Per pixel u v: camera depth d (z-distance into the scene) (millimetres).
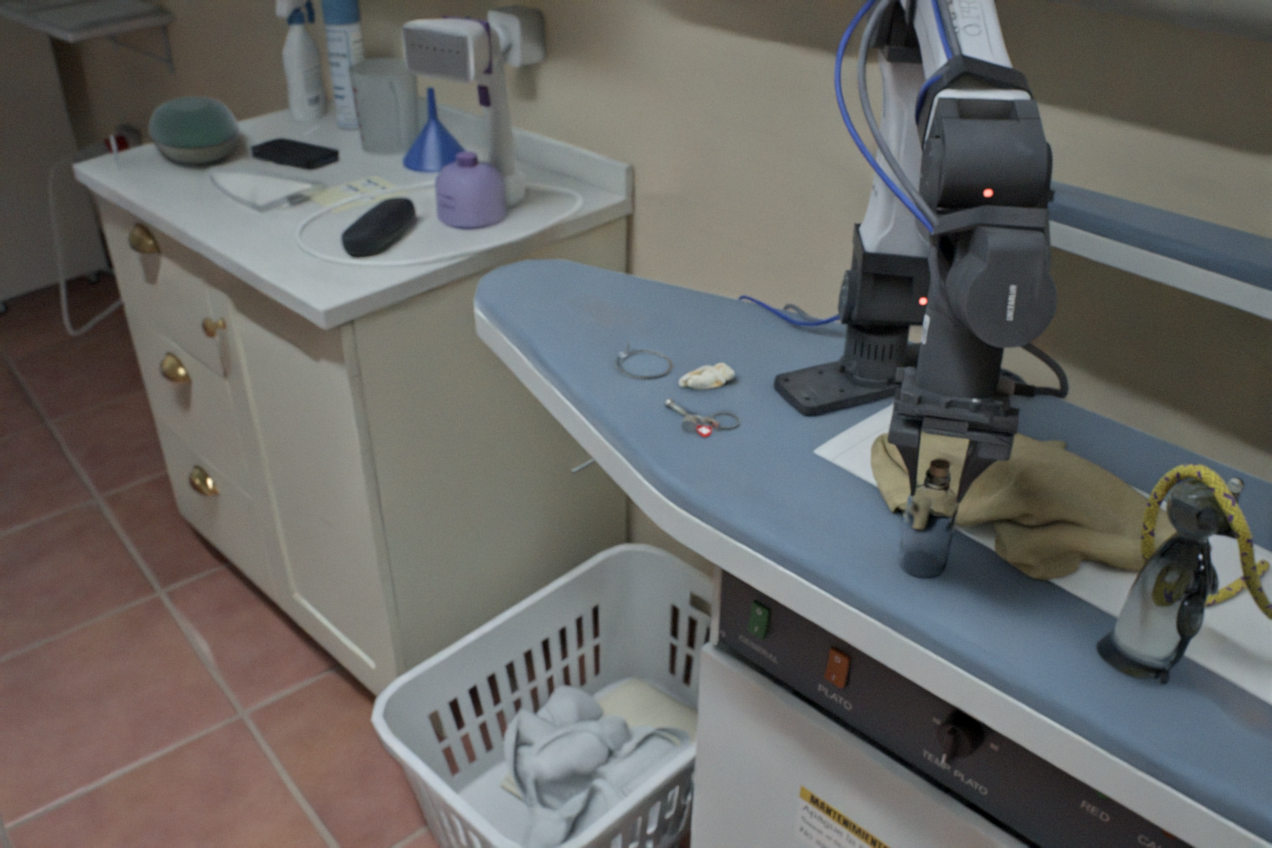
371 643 1781
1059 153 1201
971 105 734
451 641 1820
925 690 1021
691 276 1695
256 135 1983
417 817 1764
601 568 1902
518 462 1767
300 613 1979
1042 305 669
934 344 757
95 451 2662
